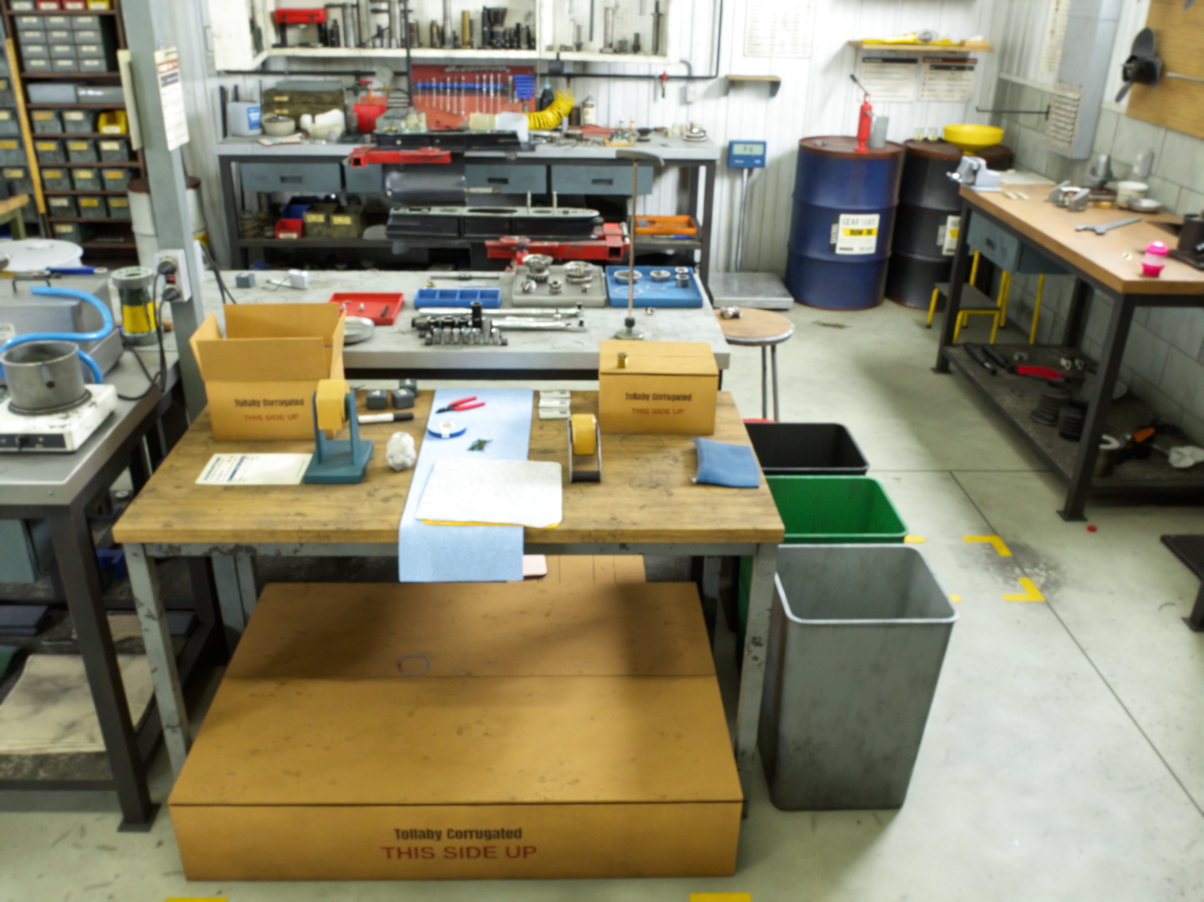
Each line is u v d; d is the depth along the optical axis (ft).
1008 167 18.832
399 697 7.854
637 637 8.601
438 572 6.454
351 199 19.225
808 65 19.053
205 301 9.502
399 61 18.797
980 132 18.322
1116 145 15.122
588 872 7.237
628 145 17.395
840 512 9.081
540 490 6.932
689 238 18.324
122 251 20.075
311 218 17.942
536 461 7.370
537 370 8.619
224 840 7.000
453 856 7.126
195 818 6.904
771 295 18.953
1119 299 10.952
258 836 6.992
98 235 19.691
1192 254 11.510
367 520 6.570
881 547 7.915
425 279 10.235
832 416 14.677
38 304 7.281
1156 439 13.073
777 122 19.491
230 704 7.737
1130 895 7.181
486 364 8.497
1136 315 14.621
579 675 8.137
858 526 9.142
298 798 6.892
